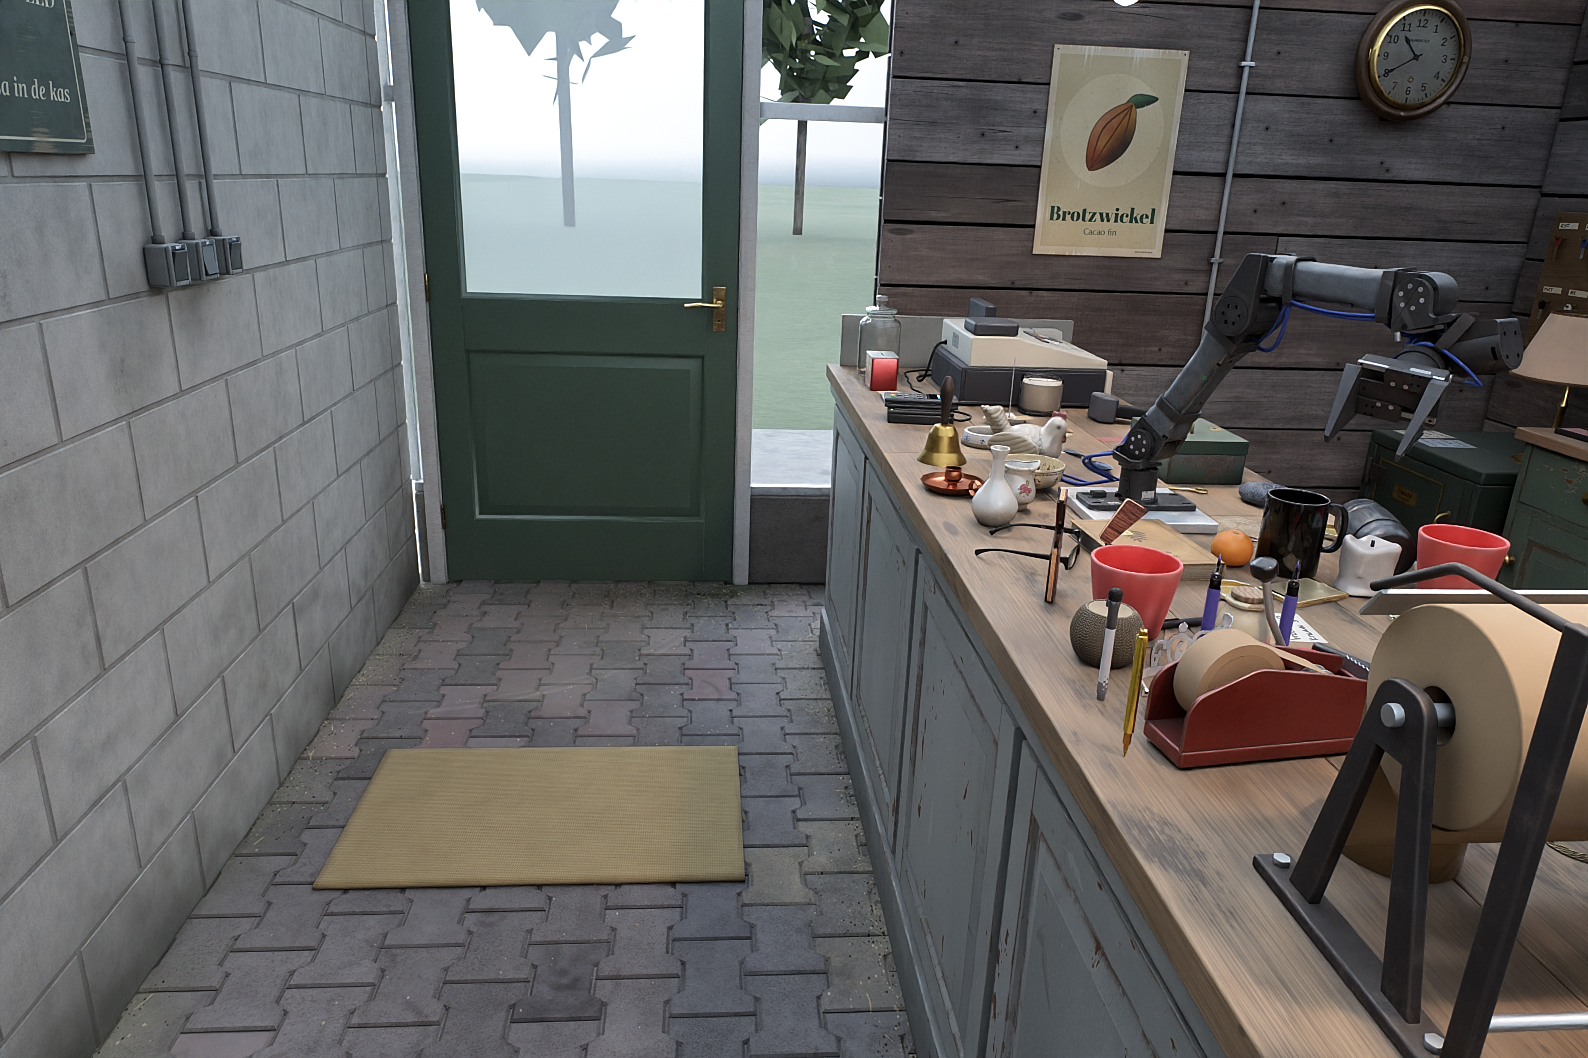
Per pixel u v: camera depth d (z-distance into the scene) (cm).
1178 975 82.8
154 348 193.9
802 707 301.4
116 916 183.3
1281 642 107.9
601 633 344.2
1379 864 86.5
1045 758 115.2
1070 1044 108.6
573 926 211.2
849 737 268.9
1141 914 89.8
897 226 310.2
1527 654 65.4
